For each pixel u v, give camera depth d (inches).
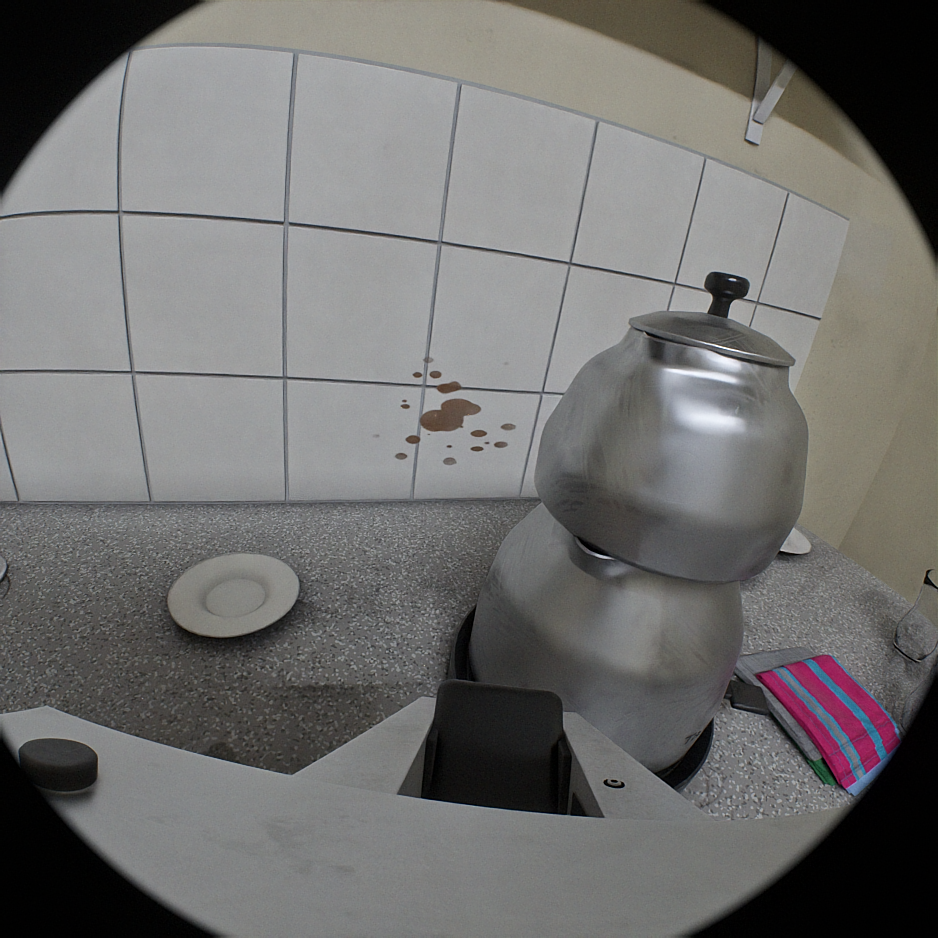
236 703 11.68
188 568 15.36
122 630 13.08
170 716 10.93
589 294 20.40
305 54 13.88
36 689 10.54
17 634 11.93
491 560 19.25
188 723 10.87
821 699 13.12
